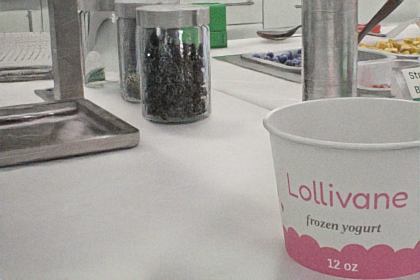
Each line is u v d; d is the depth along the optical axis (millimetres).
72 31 737
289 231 398
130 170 561
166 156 595
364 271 377
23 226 454
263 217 463
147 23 678
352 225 369
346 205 367
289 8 3008
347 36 635
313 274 385
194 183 529
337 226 372
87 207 485
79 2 845
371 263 375
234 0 2883
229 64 1019
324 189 368
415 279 377
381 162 357
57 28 729
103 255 411
